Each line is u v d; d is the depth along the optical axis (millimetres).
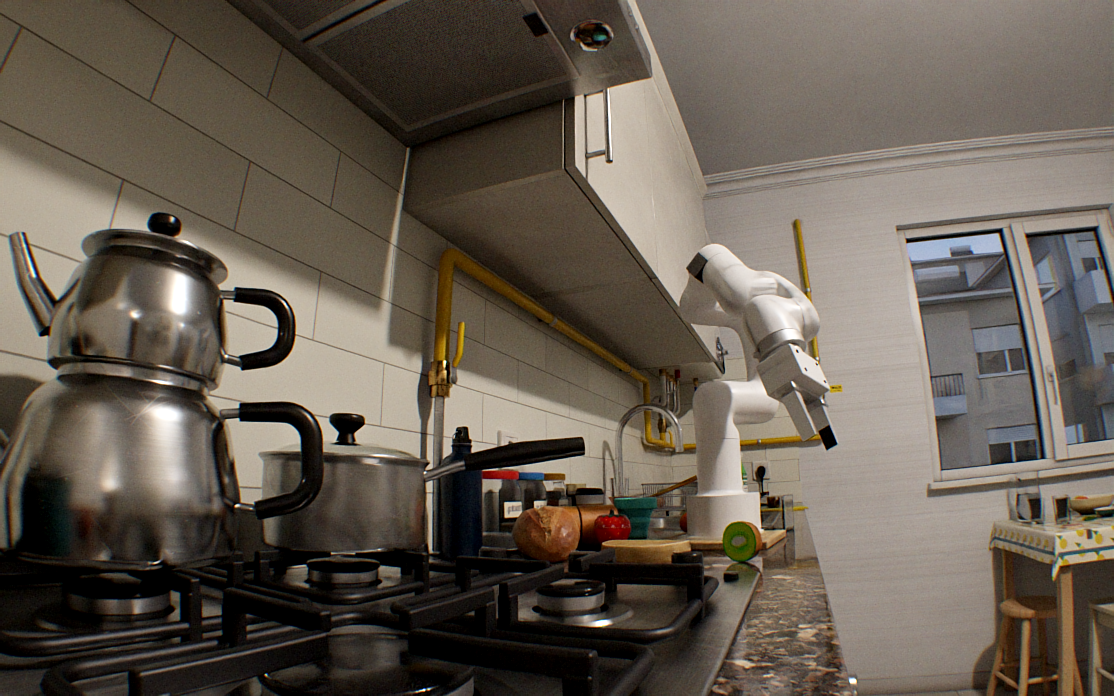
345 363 758
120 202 450
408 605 383
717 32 1822
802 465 2436
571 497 1274
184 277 328
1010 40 1678
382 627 355
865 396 2397
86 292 282
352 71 722
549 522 789
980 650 1954
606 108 857
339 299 757
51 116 377
